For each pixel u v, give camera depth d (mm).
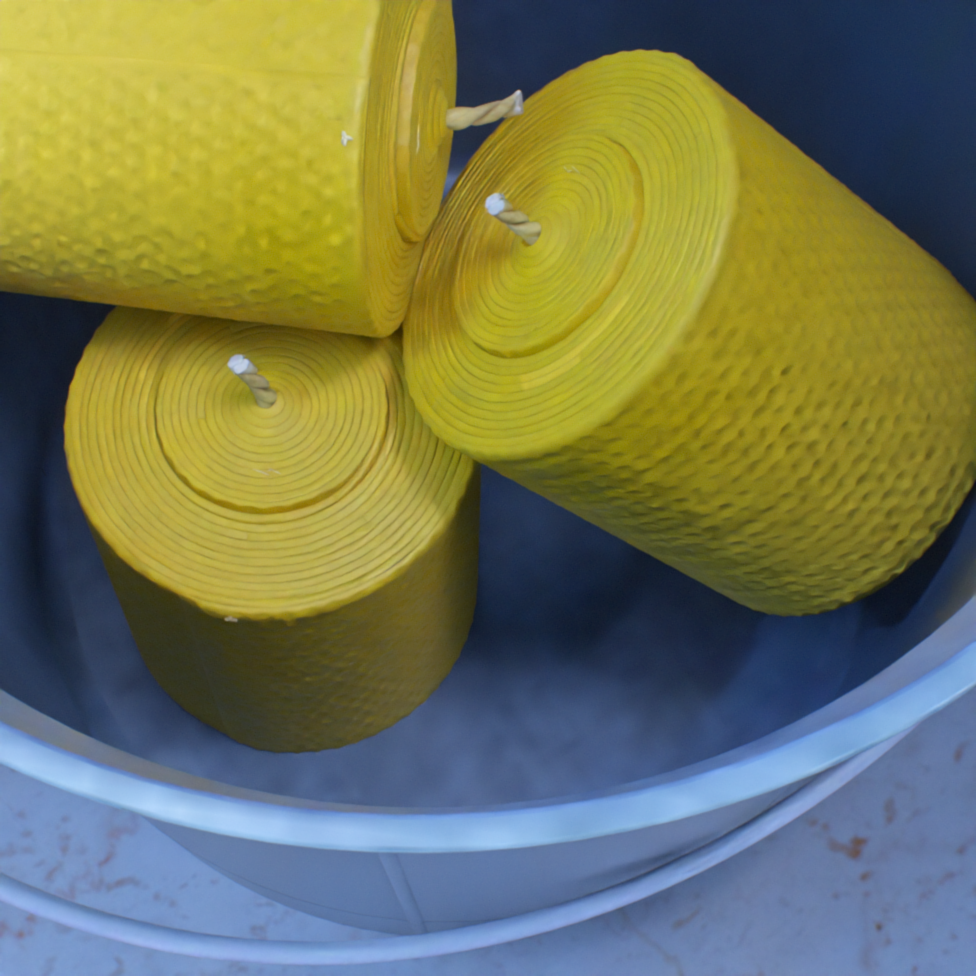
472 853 480
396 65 526
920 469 558
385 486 569
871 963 631
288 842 400
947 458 562
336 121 507
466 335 551
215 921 637
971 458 567
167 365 578
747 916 636
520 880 528
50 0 521
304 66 510
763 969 630
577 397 519
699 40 656
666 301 511
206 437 571
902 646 569
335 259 522
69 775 405
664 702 654
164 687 652
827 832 645
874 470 551
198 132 513
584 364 519
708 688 656
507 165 567
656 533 558
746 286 514
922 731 657
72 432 577
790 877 640
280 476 567
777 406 529
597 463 528
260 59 511
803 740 406
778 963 631
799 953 632
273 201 516
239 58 512
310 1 512
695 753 648
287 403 571
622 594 668
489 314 543
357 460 568
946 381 560
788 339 524
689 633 663
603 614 665
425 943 549
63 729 439
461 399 545
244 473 567
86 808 650
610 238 524
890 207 633
